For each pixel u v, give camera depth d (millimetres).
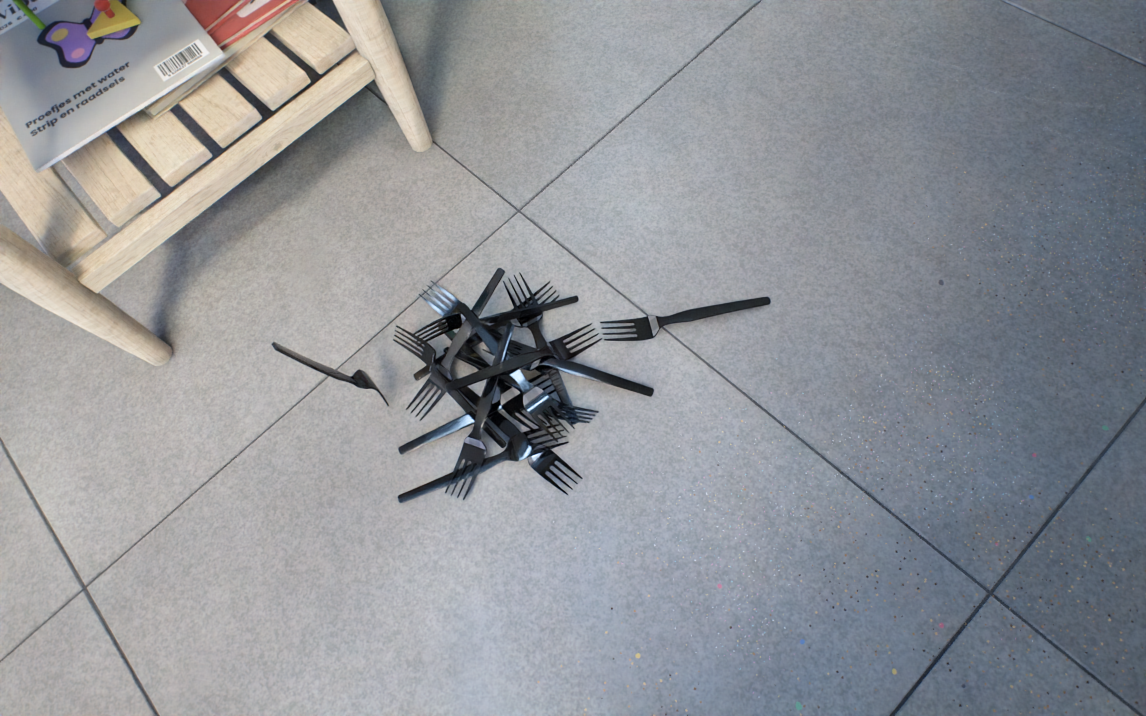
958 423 640
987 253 705
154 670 648
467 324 707
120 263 674
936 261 709
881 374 669
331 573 663
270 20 742
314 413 735
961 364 662
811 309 706
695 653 592
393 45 727
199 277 831
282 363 766
